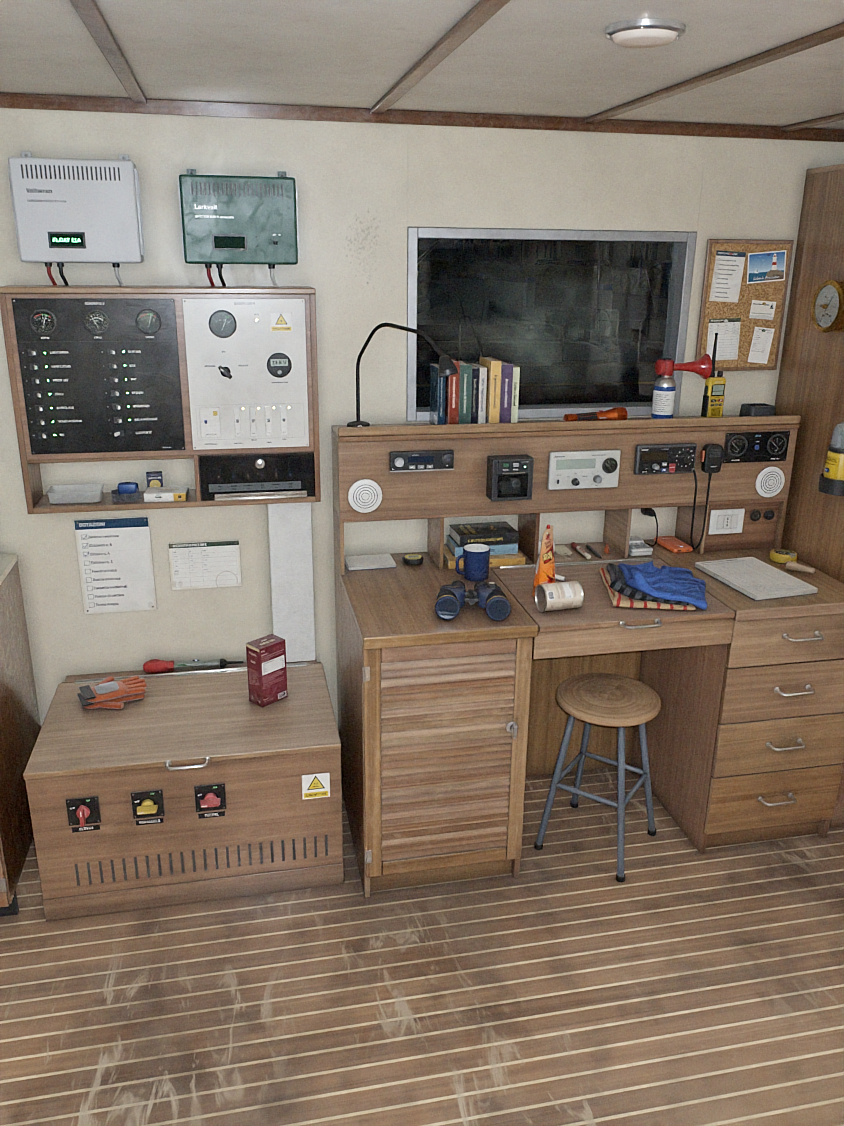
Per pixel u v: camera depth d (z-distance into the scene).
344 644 2.655
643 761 2.688
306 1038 2.046
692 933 2.378
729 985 2.209
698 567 2.740
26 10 1.476
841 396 2.637
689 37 1.605
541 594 2.385
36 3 1.433
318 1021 2.092
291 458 2.580
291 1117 1.859
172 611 2.768
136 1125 1.838
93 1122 1.843
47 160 2.238
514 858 2.539
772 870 2.626
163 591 2.743
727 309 2.813
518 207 2.600
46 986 2.182
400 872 2.474
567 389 12.482
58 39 1.677
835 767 2.677
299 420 2.510
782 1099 1.912
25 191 2.250
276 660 2.578
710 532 2.877
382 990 2.182
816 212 2.703
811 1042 2.051
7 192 2.325
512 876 2.588
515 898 2.500
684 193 2.686
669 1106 1.893
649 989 2.194
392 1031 2.067
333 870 2.527
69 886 2.377
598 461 2.689
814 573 2.715
